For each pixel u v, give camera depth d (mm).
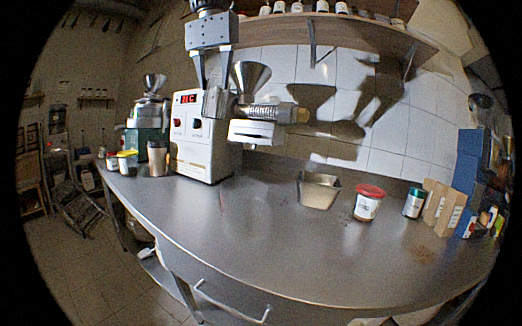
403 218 376
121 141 665
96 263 488
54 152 482
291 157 739
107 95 1392
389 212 427
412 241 249
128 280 554
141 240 748
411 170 537
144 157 655
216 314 454
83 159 950
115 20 822
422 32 316
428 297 77
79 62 634
